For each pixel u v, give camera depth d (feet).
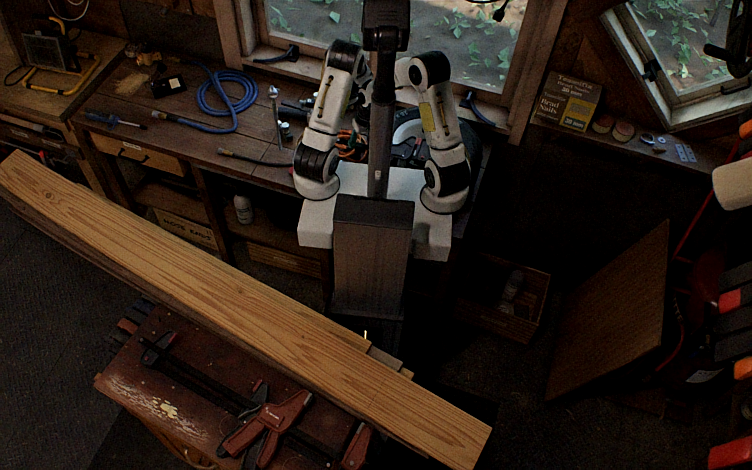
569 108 5.983
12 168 6.386
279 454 4.948
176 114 7.278
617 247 7.986
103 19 7.970
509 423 8.021
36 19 7.685
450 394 8.237
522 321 8.236
